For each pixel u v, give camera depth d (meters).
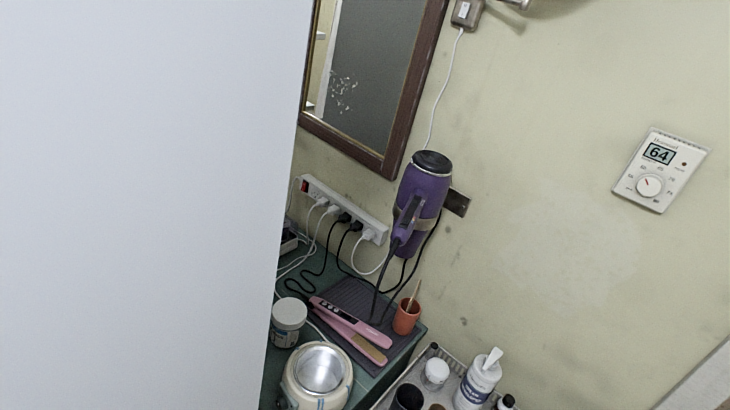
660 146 0.615
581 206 0.739
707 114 0.589
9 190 0.192
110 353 0.292
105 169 0.223
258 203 0.339
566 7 0.666
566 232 0.770
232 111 0.271
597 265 0.751
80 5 0.178
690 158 0.596
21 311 0.225
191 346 0.363
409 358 1.124
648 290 0.707
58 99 0.189
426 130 0.908
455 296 0.990
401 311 0.973
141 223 0.258
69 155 0.205
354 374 0.890
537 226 0.804
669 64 0.601
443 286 1.005
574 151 0.720
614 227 0.713
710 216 0.621
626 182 0.659
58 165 0.203
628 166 0.655
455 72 0.824
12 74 0.172
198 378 0.397
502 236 0.861
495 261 0.889
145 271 0.280
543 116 0.738
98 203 0.229
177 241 0.289
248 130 0.291
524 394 0.940
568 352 0.838
